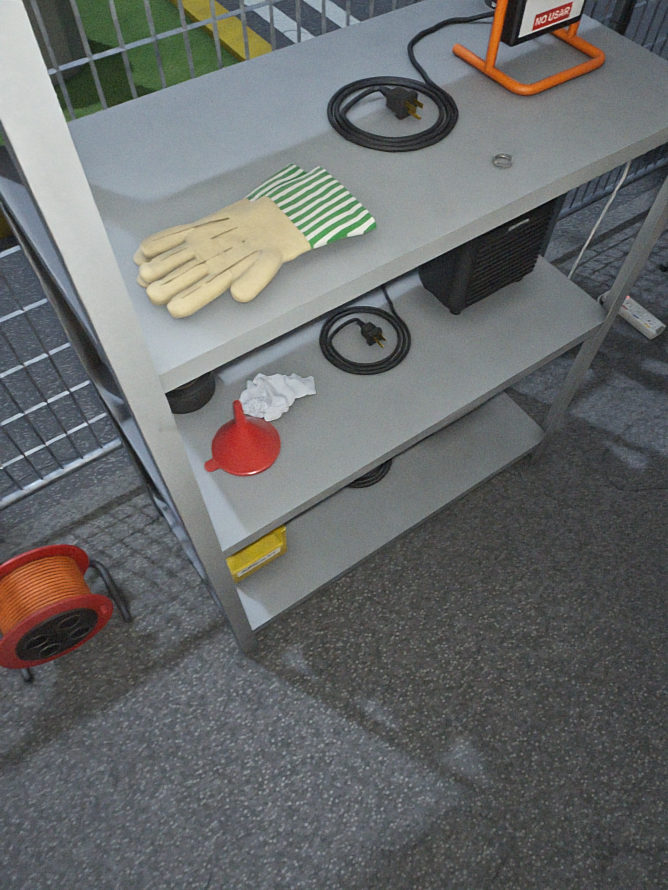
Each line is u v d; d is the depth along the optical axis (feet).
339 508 4.882
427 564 5.065
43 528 5.212
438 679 4.606
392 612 4.862
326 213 2.260
